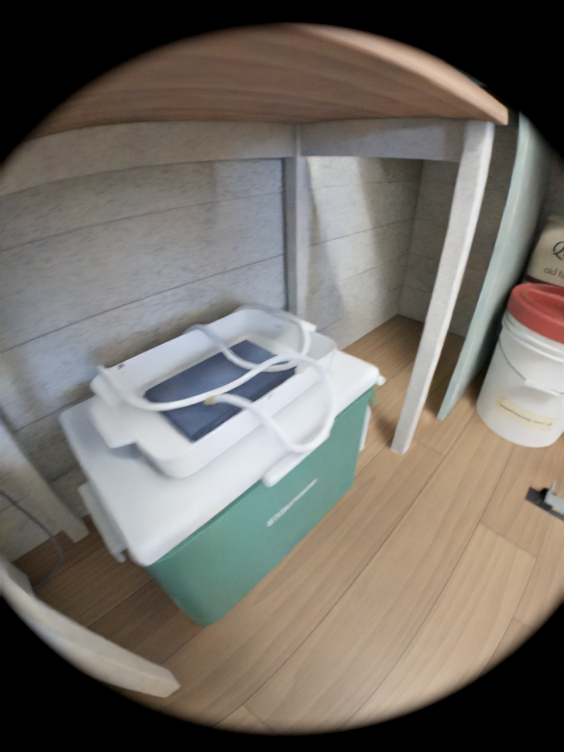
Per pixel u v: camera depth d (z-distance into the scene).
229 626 0.506
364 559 0.597
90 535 0.638
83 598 0.531
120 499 0.343
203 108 0.358
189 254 0.608
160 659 0.457
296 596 0.546
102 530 0.399
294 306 0.839
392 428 0.881
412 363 1.139
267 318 0.601
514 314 0.706
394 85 0.244
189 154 0.478
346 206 0.884
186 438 0.416
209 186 0.574
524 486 0.704
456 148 0.425
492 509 0.664
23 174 0.331
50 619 0.205
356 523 0.660
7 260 0.395
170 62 0.161
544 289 0.766
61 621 0.223
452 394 0.835
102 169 0.401
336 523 0.661
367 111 0.416
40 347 0.480
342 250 0.960
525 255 0.888
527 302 0.682
